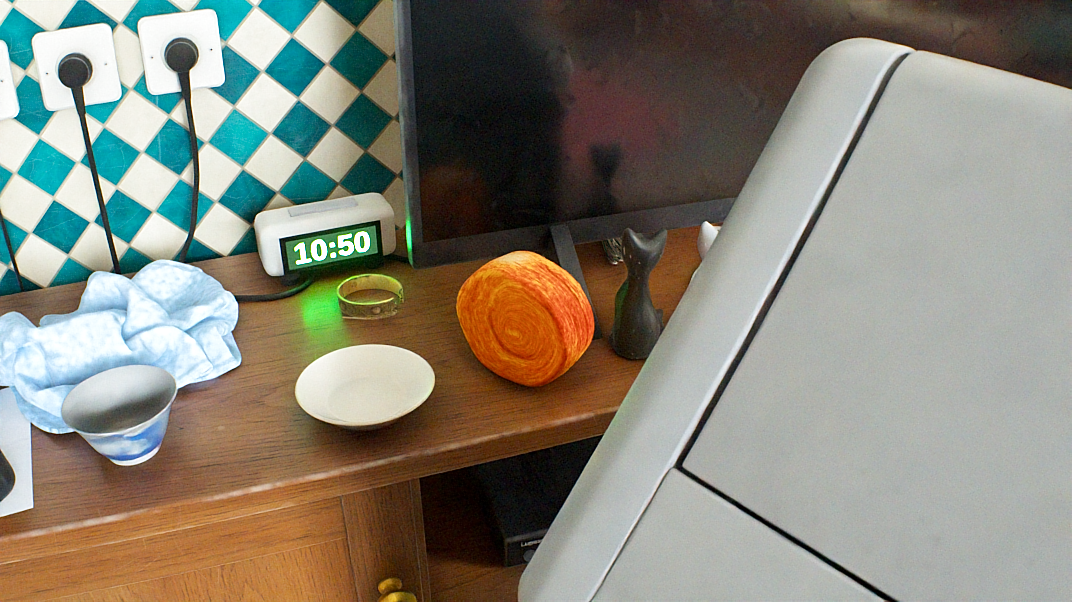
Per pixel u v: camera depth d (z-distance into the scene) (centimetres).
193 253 92.4
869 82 30.4
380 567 66.4
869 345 27.3
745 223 31.7
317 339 73.9
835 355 27.9
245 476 57.7
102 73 78.6
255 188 91.6
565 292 63.7
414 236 72.7
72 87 75.7
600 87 72.0
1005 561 22.6
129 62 80.1
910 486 25.0
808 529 26.4
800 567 26.2
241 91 85.9
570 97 71.5
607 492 31.2
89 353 63.6
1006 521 22.9
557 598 30.9
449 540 85.4
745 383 29.5
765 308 30.5
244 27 82.8
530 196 74.8
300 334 74.6
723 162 80.6
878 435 26.1
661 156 77.7
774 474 27.7
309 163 92.5
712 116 77.6
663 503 29.8
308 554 64.1
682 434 30.2
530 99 70.3
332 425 63.0
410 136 68.1
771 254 30.5
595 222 78.7
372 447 60.8
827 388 27.7
